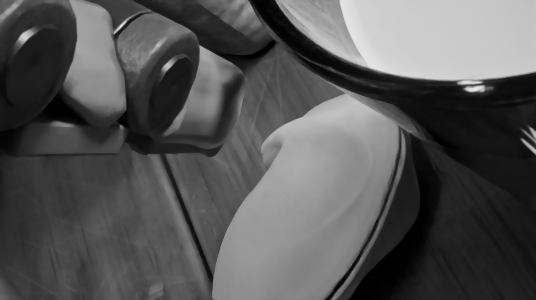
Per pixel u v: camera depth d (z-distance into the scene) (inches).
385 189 6.72
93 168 10.95
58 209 11.06
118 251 10.01
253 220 7.28
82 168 11.10
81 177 11.03
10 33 2.55
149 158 10.35
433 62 4.18
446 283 7.29
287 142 7.08
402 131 7.09
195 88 4.04
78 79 3.13
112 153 3.60
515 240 7.06
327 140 7.05
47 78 2.81
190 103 4.02
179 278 9.23
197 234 9.37
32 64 2.72
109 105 3.35
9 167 12.21
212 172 9.60
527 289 6.81
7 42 2.56
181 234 9.49
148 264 9.61
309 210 6.96
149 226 9.86
